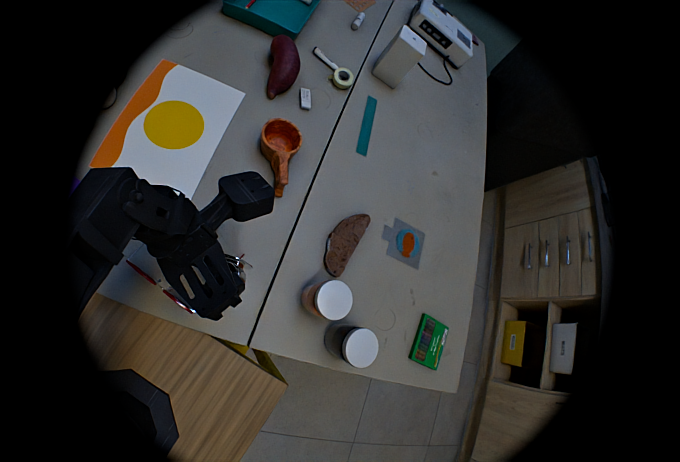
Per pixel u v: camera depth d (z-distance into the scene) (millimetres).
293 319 487
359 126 655
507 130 1153
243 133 509
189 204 206
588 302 1246
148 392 371
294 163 550
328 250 530
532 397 1244
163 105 442
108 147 384
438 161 777
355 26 715
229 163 485
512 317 1750
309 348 490
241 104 518
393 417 1348
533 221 1719
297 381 1159
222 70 511
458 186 799
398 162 695
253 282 466
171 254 207
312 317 505
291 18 623
